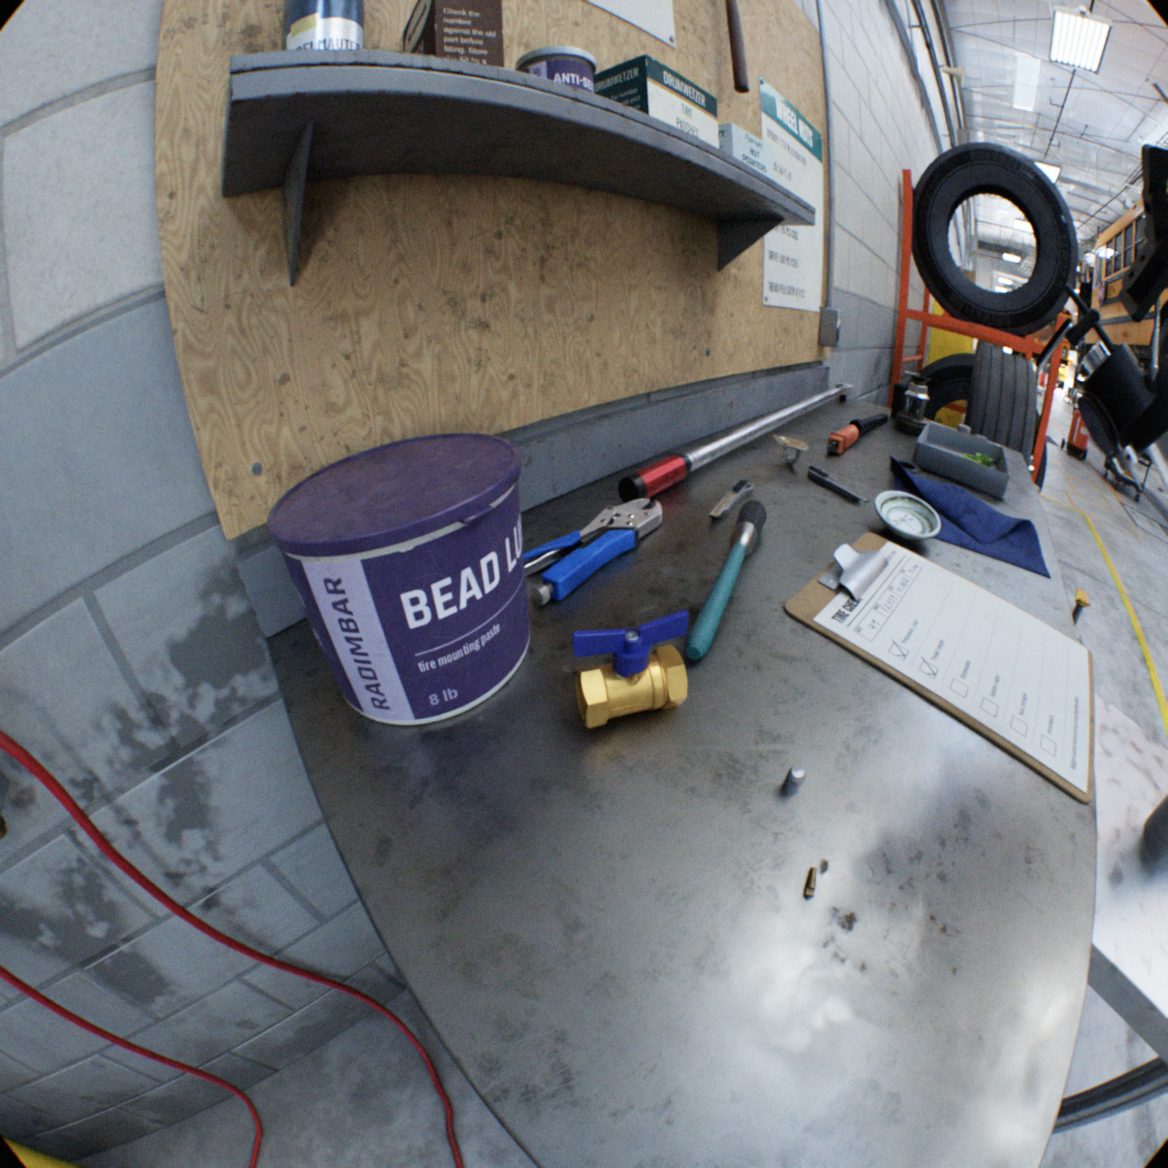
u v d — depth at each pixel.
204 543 0.338
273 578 0.377
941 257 1.664
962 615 0.350
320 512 0.261
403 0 0.227
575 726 0.299
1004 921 0.141
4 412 0.147
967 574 0.413
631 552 0.485
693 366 0.752
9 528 0.175
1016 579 0.396
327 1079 0.572
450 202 0.374
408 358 0.414
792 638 0.356
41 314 0.150
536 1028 0.150
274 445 0.347
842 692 0.301
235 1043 0.460
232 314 0.276
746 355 0.871
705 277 0.696
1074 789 0.180
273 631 0.391
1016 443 1.019
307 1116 0.487
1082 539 2.299
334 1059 0.615
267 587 0.375
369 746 0.286
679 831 0.231
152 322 0.237
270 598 0.380
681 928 0.186
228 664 0.386
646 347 0.653
